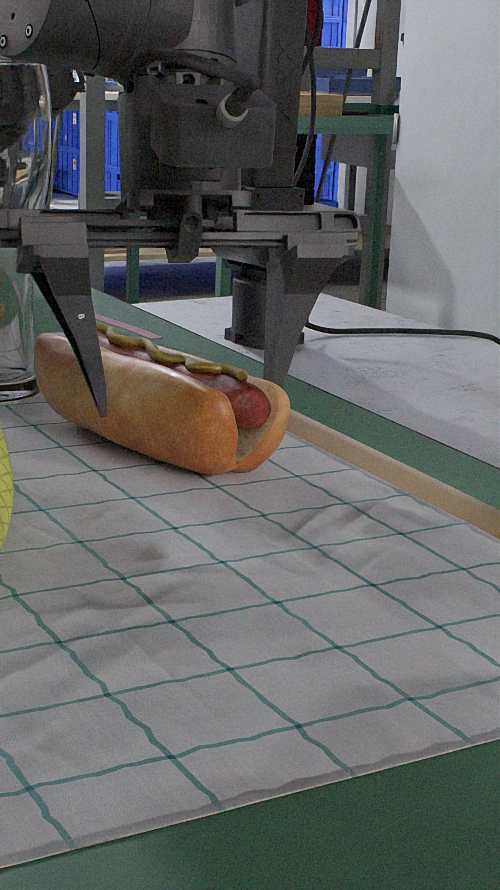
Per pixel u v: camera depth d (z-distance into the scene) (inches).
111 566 21.11
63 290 24.99
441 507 24.44
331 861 13.91
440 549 22.34
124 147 25.63
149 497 24.27
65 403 26.87
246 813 14.70
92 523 22.90
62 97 41.69
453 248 112.18
